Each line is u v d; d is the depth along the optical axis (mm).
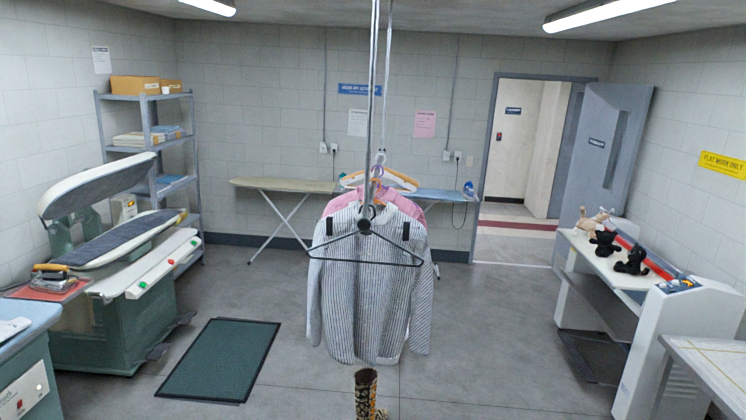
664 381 2194
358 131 4546
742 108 2550
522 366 3223
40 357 1991
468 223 4781
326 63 4359
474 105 4388
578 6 2249
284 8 3107
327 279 1843
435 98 4392
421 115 4452
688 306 2322
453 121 4451
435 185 4673
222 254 4805
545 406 2842
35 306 2011
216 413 2635
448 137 4478
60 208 2462
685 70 3088
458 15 2954
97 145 3357
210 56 4414
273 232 4973
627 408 2554
